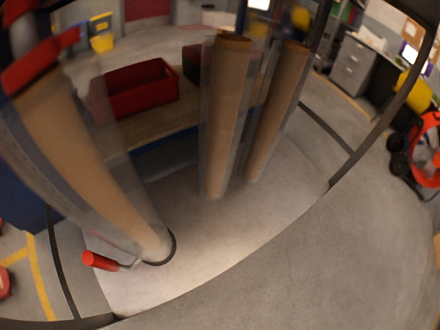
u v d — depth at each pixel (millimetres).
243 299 532
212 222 575
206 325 459
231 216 594
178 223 557
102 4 1485
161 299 408
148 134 615
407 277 533
